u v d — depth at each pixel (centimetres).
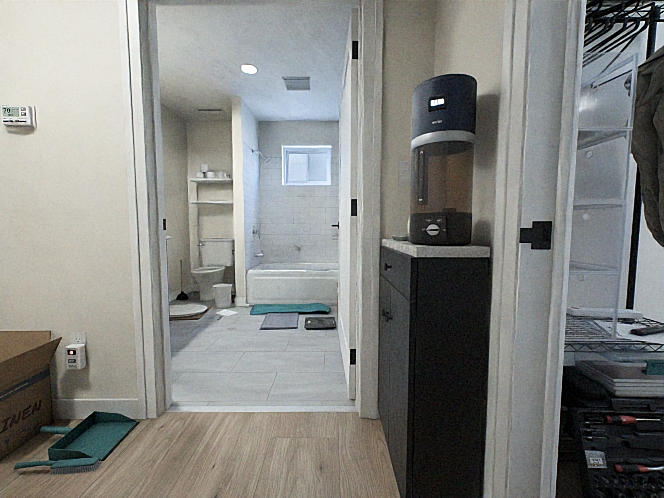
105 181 132.6
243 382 172.4
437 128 80.1
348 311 155.5
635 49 129.2
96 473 109.2
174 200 369.8
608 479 94.7
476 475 84.7
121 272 135.7
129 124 129.2
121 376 139.4
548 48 66.8
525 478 74.6
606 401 104.6
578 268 106.4
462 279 80.4
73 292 136.3
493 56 82.2
